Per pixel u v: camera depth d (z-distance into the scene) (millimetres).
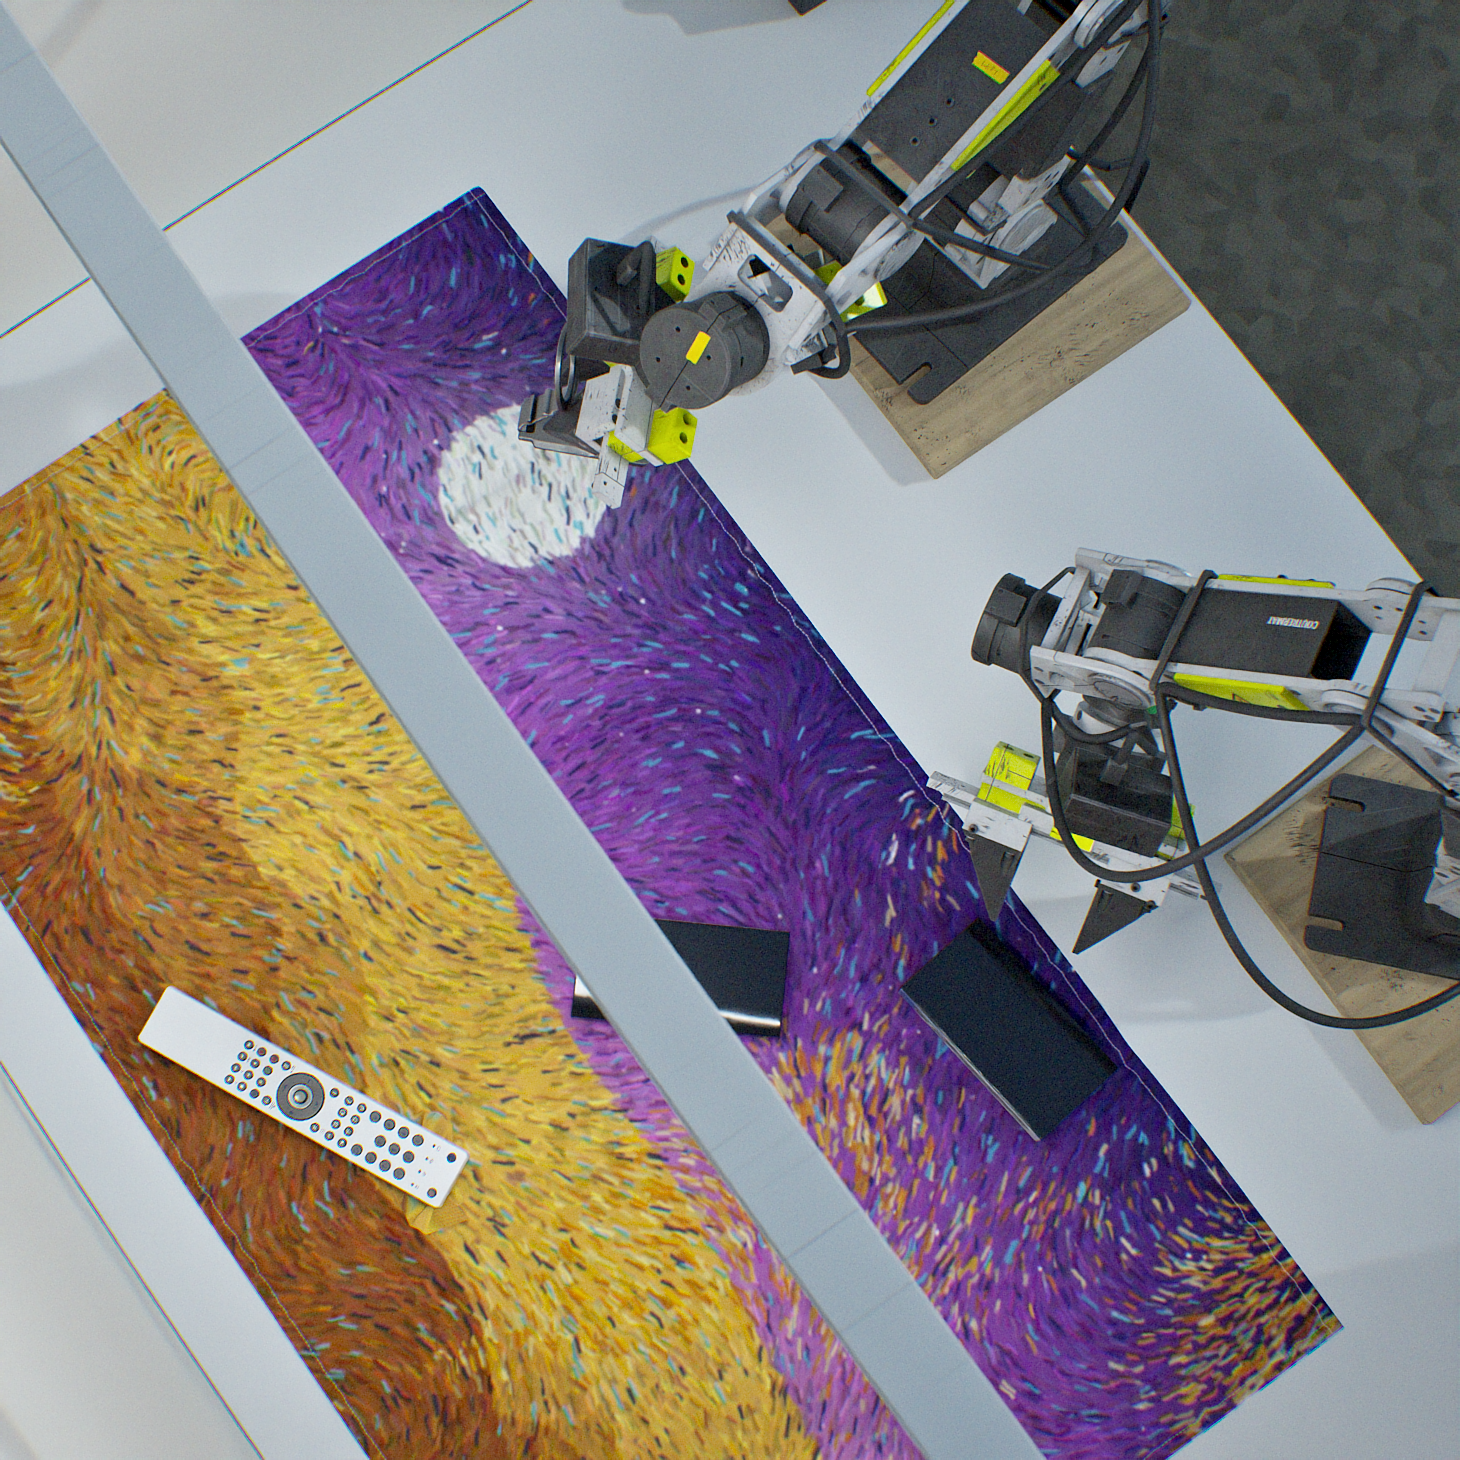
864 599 1657
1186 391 1692
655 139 1734
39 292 1679
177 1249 1555
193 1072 1564
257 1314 1546
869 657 1648
